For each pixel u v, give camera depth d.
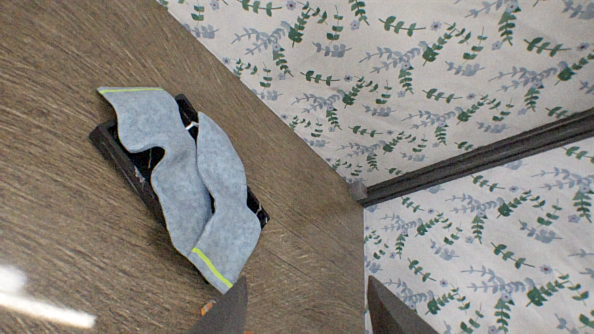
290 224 0.618
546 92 0.592
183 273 0.412
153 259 0.388
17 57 0.350
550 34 0.512
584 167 0.591
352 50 0.575
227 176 0.485
